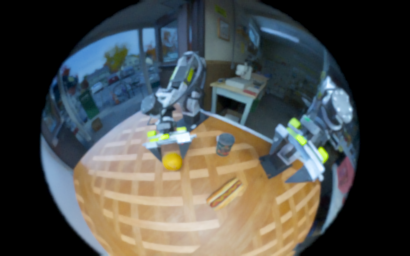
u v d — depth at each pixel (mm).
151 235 187
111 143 487
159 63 1134
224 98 1704
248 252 119
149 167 397
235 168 398
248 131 556
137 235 171
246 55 1440
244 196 310
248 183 346
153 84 3175
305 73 1596
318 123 97
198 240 193
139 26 639
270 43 1711
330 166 740
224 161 423
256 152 451
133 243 131
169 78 1264
